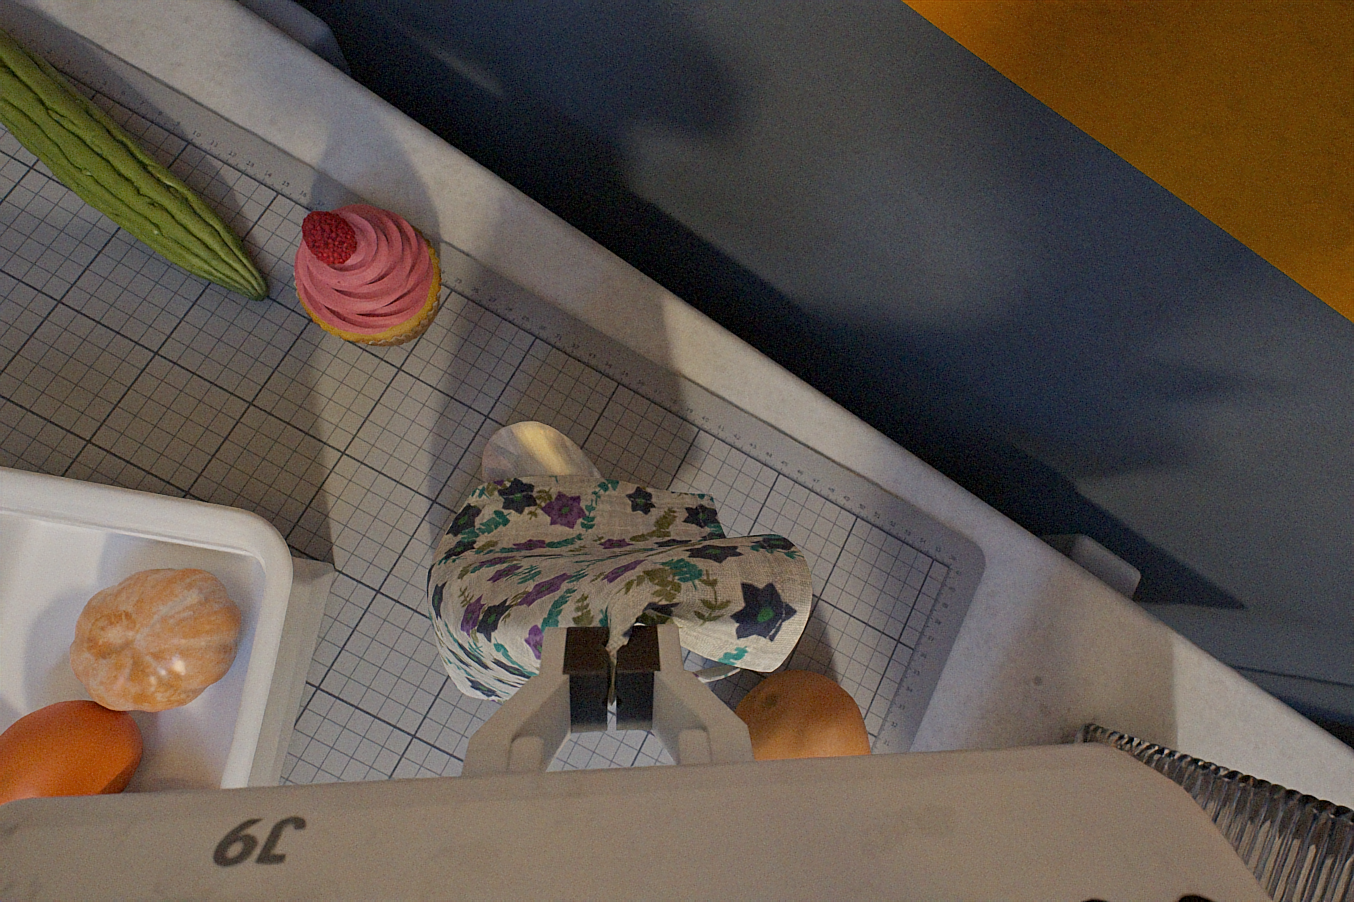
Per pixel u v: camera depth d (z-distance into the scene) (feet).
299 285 1.042
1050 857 0.346
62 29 1.148
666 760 1.129
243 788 0.358
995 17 0.794
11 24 1.136
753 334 1.926
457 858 0.327
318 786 0.360
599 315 1.238
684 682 0.475
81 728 0.884
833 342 1.704
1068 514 1.811
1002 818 0.363
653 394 1.221
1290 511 1.283
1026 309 1.202
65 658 1.006
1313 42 0.650
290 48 1.221
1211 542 1.535
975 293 1.240
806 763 0.390
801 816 0.357
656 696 0.490
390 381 1.149
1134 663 1.308
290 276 1.148
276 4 1.311
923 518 1.271
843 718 0.994
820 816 0.358
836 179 1.182
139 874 0.312
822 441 1.272
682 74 1.168
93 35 1.165
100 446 1.061
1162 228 0.913
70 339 1.077
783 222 1.379
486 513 1.024
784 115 1.118
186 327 1.109
